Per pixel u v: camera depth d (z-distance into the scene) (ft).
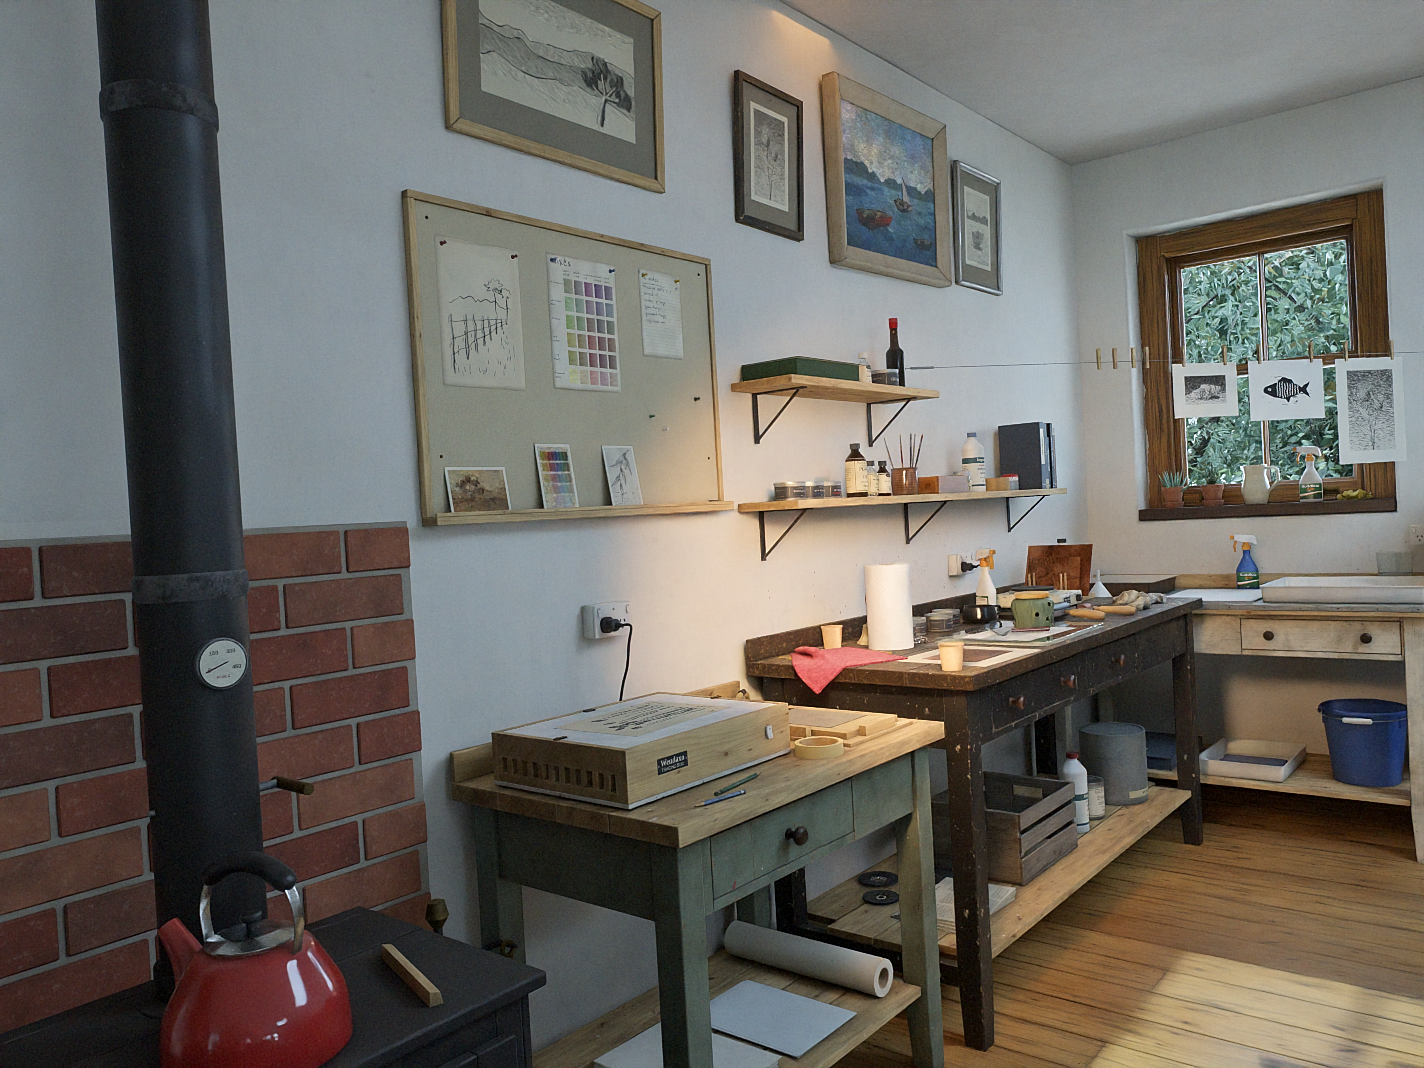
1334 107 13.438
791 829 6.534
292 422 6.153
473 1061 4.158
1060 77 12.295
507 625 7.322
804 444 10.132
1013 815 9.654
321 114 6.359
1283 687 14.154
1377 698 13.473
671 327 8.636
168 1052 3.646
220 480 4.363
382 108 6.684
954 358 12.573
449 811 6.906
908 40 11.084
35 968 4.908
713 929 8.893
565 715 7.076
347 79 6.500
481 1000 4.212
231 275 5.904
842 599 10.547
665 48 8.766
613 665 8.093
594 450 7.935
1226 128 14.245
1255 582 13.937
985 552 11.891
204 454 4.309
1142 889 11.158
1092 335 15.525
